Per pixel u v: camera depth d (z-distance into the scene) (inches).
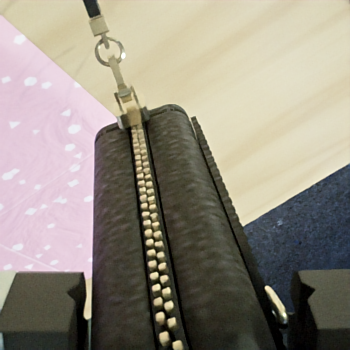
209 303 3.04
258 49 10.18
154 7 8.68
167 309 3.05
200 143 5.07
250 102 11.17
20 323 3.26
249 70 10.50
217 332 2.91
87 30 8.52
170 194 4.15
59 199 11.12
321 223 107.58
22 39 8.21
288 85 11.23
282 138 12.48
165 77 9.83
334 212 106.26
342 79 11.75
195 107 10.68
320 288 3.60
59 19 8.21
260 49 10.20
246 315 2.96
